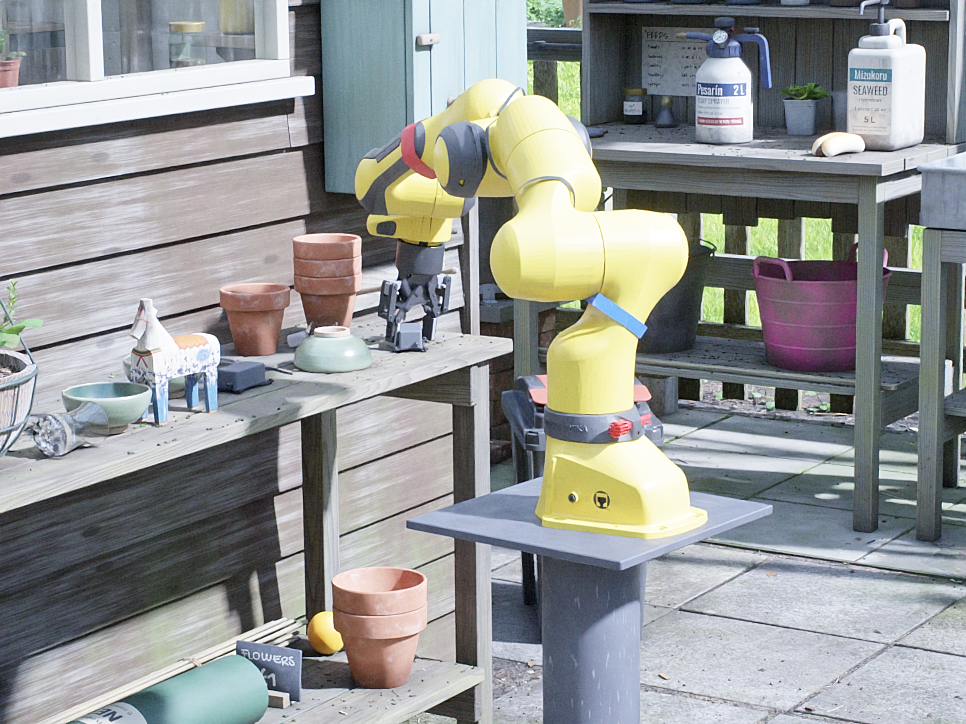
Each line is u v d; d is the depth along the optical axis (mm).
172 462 4083
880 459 6613
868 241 5769
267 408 3586
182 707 3663
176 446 3381
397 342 4001
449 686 4025
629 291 3205
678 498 3219
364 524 4544
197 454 4136
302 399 3643
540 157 3297
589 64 6518
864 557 5691
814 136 6253
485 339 4085
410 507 4666
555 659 3293
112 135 3878
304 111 4286
